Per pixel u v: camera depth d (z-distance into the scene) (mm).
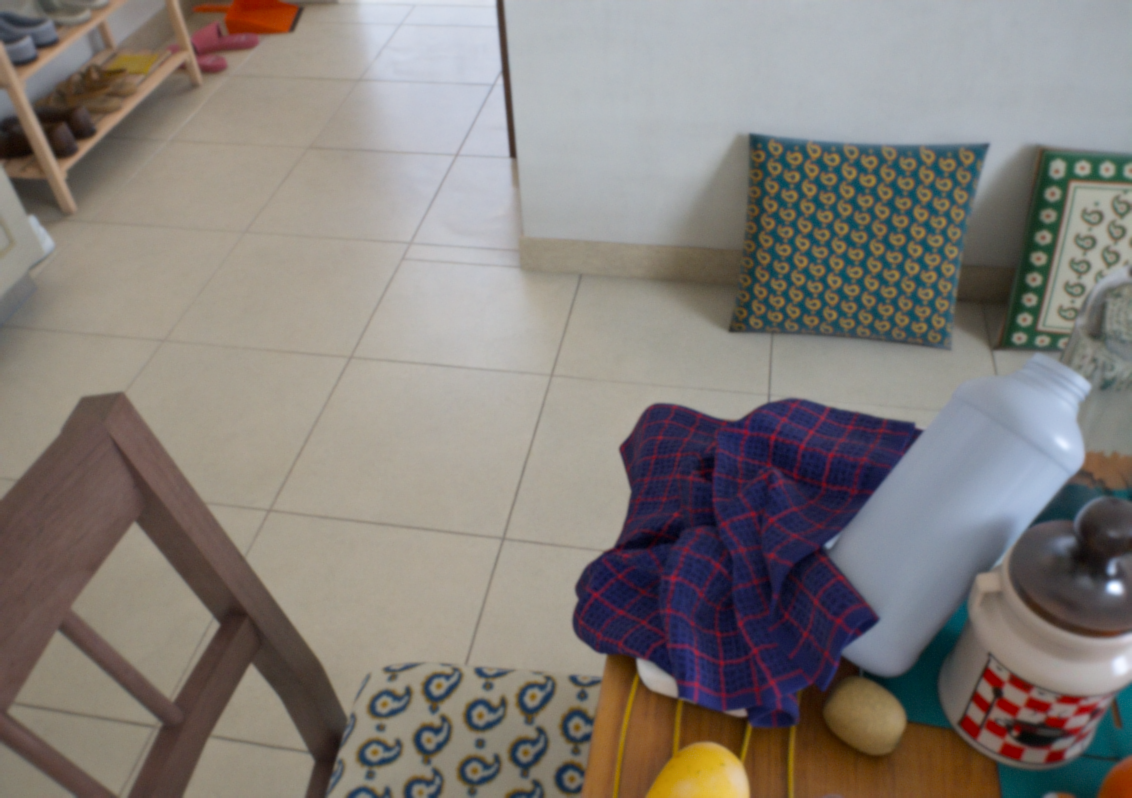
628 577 692
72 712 1524
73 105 2771
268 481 1860
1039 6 1704
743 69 1884
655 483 781
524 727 913
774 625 623
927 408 1907
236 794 1410
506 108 2586
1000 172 1929
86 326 2249
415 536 1742
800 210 1931
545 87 1990
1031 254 1905
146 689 706
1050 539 552
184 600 1667
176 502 723
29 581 605
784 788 604
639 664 649
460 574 1675
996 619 561
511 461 1863
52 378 2119
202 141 2878
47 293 2354
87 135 2656
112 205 2639
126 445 675
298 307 2258
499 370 2060
